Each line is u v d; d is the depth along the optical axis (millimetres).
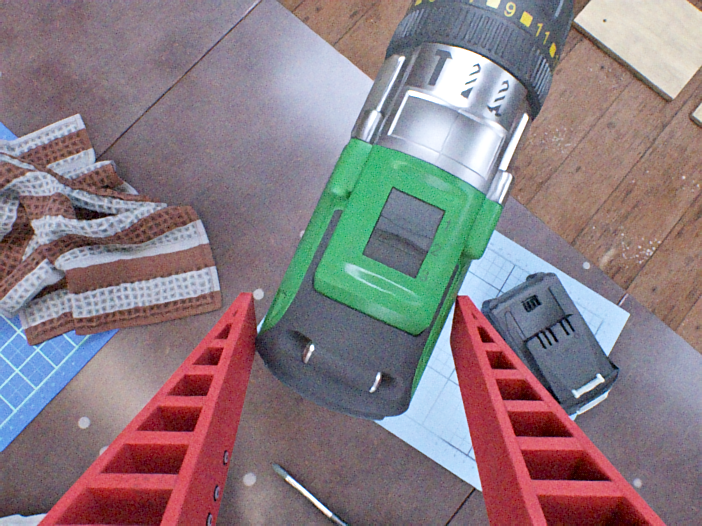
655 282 1235
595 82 1316
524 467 101
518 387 126
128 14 511
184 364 128
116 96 496
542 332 429
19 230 453
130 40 506
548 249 486
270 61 508
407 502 444
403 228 138
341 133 498
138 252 465
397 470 448
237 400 138
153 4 514
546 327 435
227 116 497
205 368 127
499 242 483
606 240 1247
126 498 99
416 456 451
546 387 429
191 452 104
